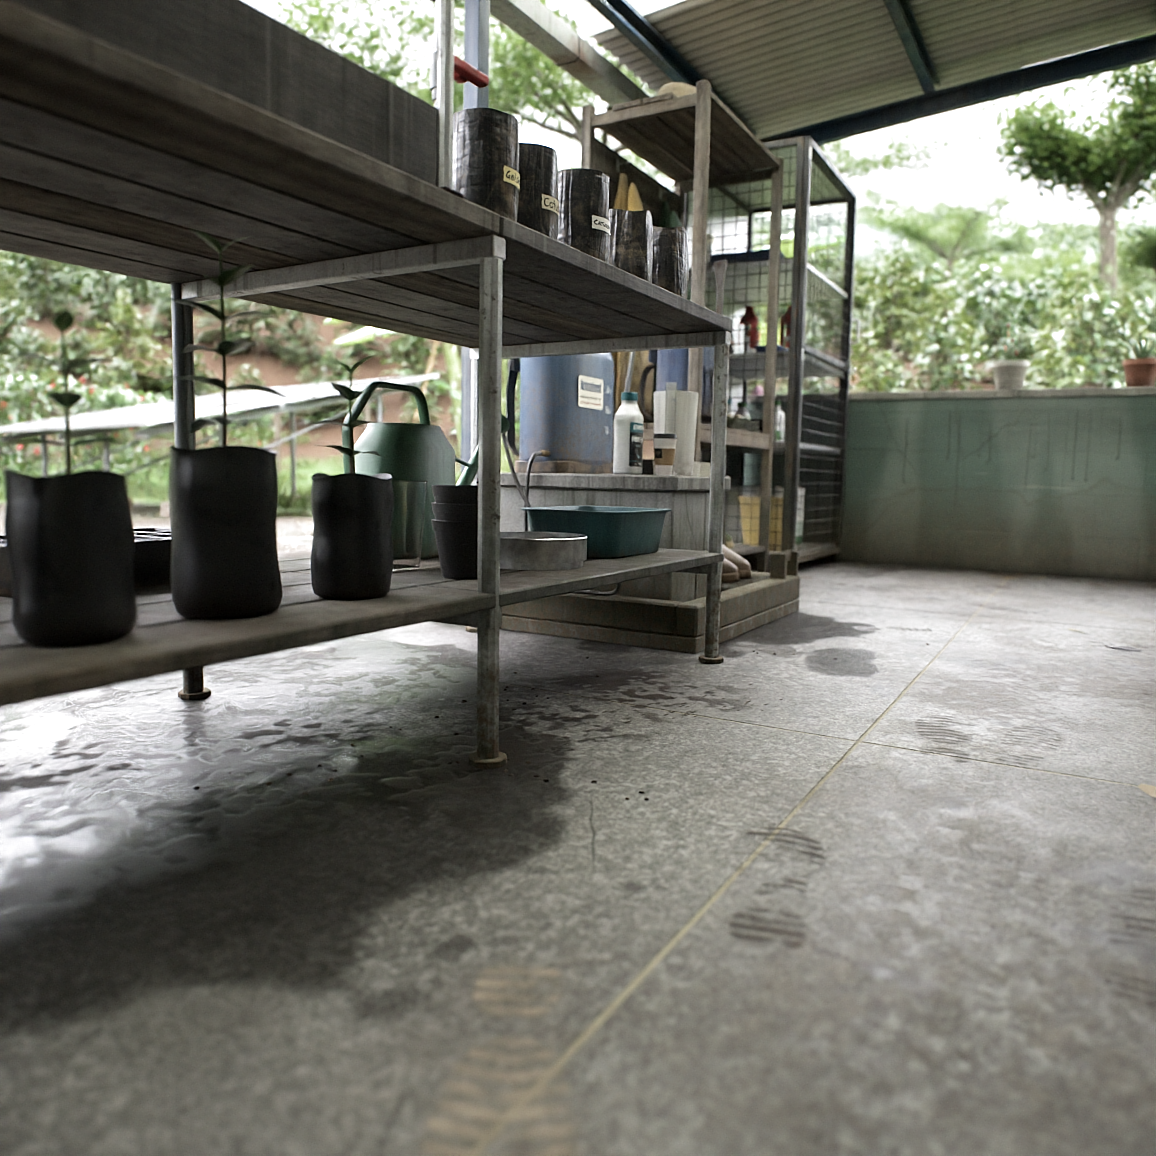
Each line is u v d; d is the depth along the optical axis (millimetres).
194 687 1656
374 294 1650
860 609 2986
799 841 1060
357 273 1350
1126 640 2477
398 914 865
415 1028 685
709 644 2073
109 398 12503
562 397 2464
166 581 1295
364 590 1183
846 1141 572
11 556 829
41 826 1048
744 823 1113
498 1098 608
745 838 1067
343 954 789
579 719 1575
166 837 1029
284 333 19950
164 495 12259
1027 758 1393
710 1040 678
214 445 14191
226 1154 549
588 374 2537
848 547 4710
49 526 811
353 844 1025
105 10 767
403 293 1637
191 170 967
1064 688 1878
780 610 2756
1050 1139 573
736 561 2809
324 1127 576
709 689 1818
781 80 4286
